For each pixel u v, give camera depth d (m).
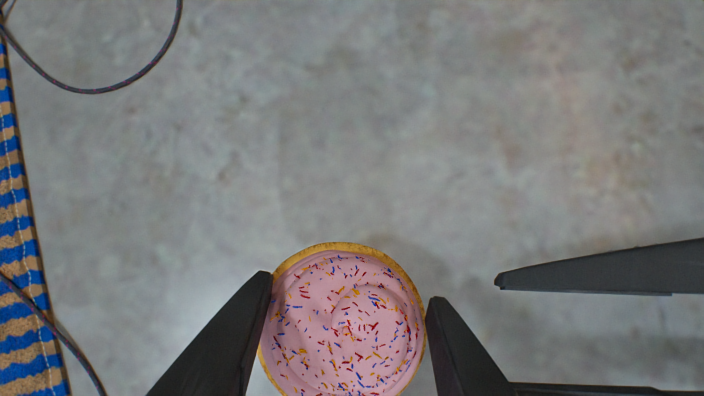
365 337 0.158
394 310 0.162
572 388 0.159
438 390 0.147
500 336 0.244
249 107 0.268
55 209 0.265
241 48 0.274
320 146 0.263
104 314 0.255
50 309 0.256
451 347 0.147
